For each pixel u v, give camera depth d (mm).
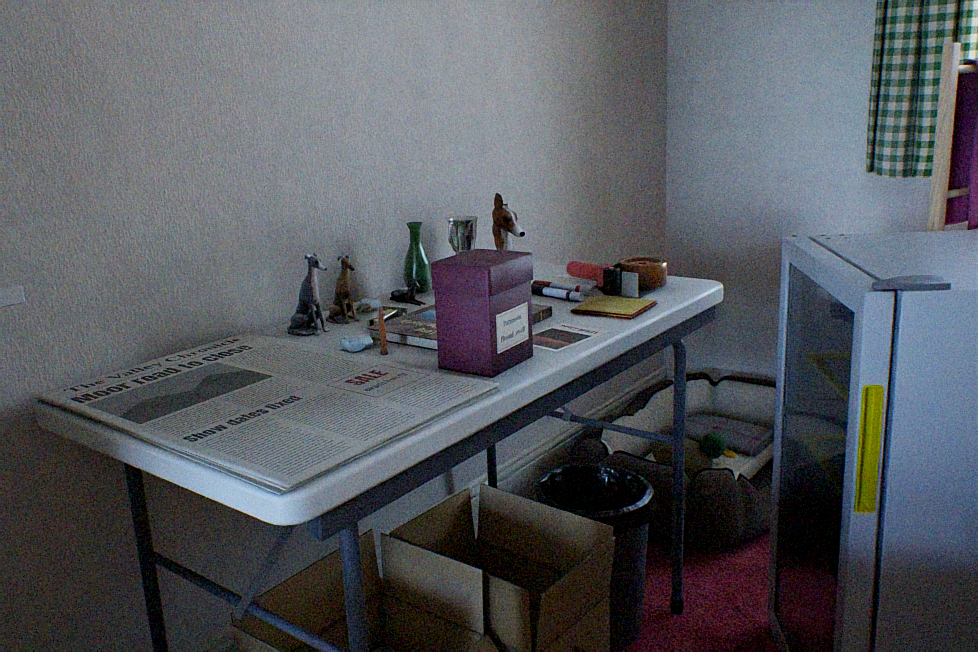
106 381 1363
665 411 2742
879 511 1324
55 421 1265
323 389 1272
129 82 1423
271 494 963
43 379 1370
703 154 2878
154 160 1474
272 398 1245
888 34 2314
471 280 1283
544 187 2406
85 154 1380
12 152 1293
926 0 2238
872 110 2398
